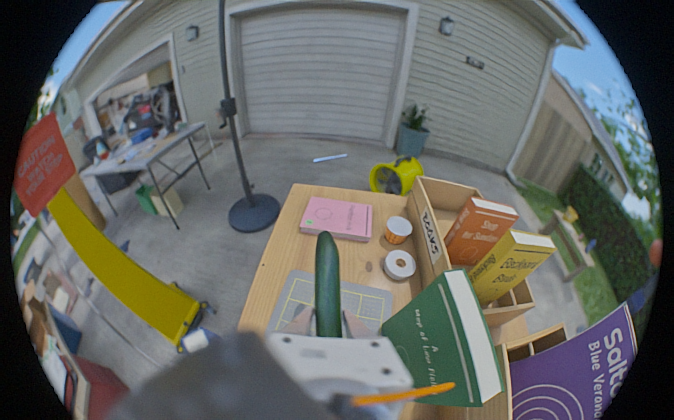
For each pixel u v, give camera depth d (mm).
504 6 707
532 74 1291
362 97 2464
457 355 140
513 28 910
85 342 420
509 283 281
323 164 2247
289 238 495
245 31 1684
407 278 426
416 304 234
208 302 941
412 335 232
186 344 109
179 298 748
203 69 1907
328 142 2748
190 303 823
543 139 2119
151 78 3922
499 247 233
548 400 83
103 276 343
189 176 2004
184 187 1837
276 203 1624
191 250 1264
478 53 1448
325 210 549
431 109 2246
